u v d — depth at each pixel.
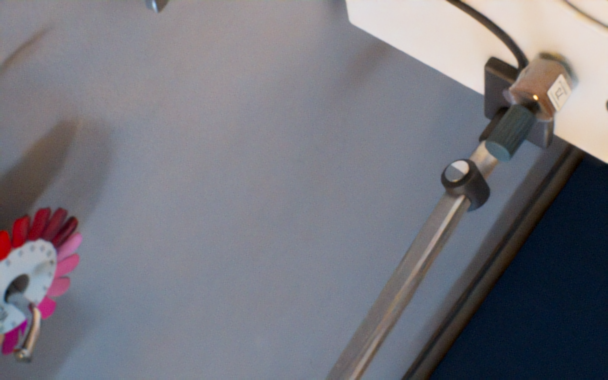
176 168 0.958
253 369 1.285
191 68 0.908
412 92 1.287
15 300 0.785
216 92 0.954
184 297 1.074
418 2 0.961
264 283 1.203
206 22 0.895
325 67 1.091
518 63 0.927
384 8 0.998
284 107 1.062
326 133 1.158
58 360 0.943
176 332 1.093
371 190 1.321
